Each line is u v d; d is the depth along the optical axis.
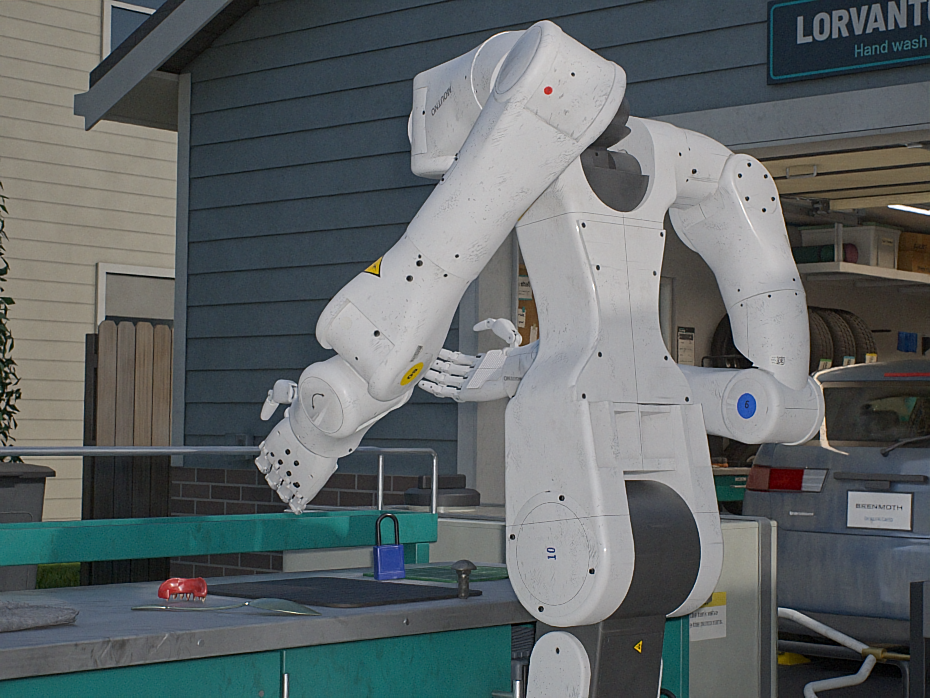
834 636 3.426
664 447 2.053
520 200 1.660
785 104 6.472
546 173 1.651
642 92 6.927
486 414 7.433
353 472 7.881
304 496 1.913
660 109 6.860
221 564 8.439
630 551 1.930
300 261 8.165
